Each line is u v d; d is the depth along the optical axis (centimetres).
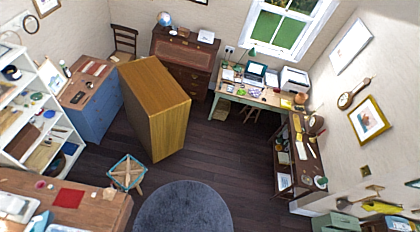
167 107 178.8
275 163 286.1
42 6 176.7
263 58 311.7
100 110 242.7
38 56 187.4
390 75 171.8
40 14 177.2
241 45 297.7
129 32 302.0
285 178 273.7
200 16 273.5
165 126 196.3
